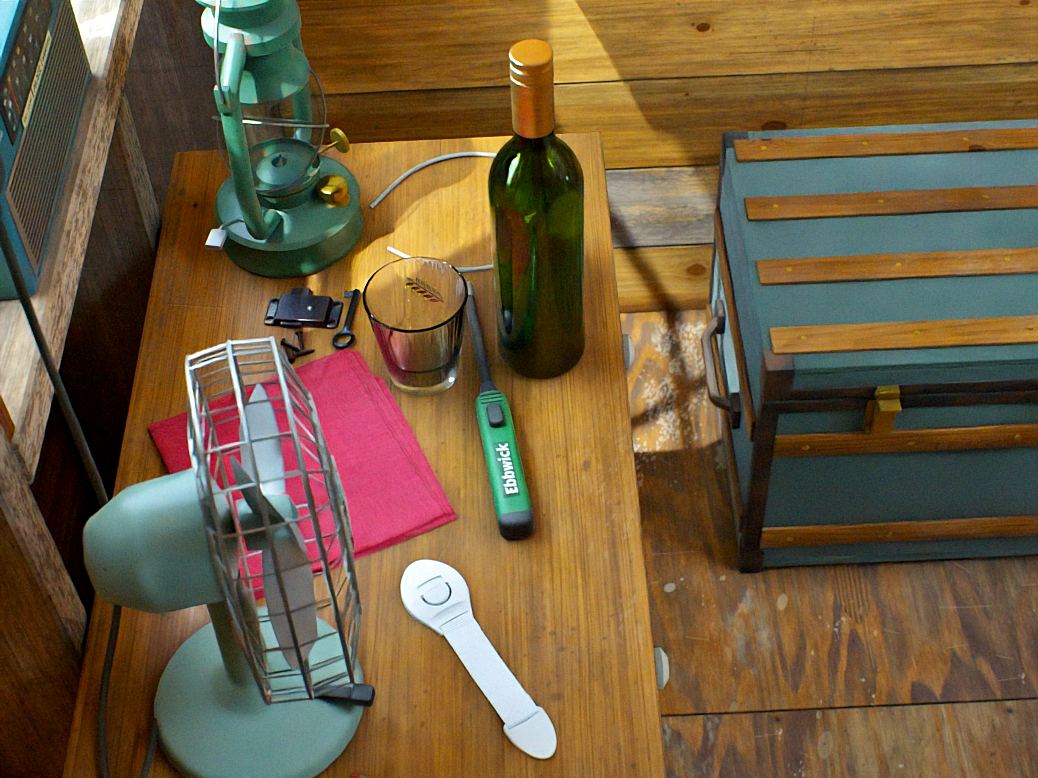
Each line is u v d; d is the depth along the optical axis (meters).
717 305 2.225
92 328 1.501
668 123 2.226
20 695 1.162
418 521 1.187
